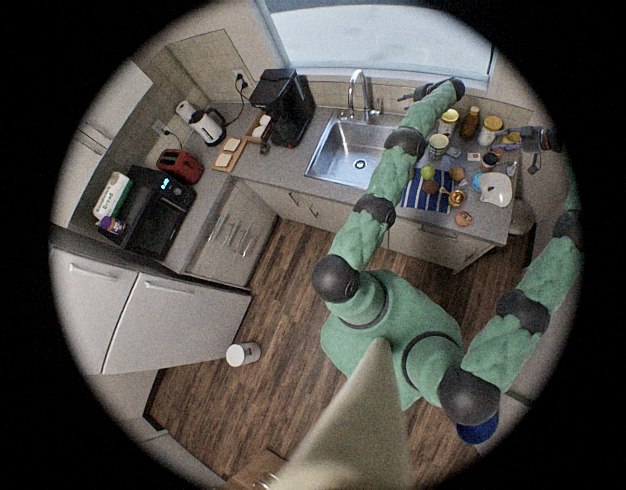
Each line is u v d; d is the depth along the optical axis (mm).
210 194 1491
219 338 1877
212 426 1923
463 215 1005
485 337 406
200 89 1701
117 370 1101
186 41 1247
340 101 1357
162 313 1306
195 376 2114
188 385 2106
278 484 63
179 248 1430
